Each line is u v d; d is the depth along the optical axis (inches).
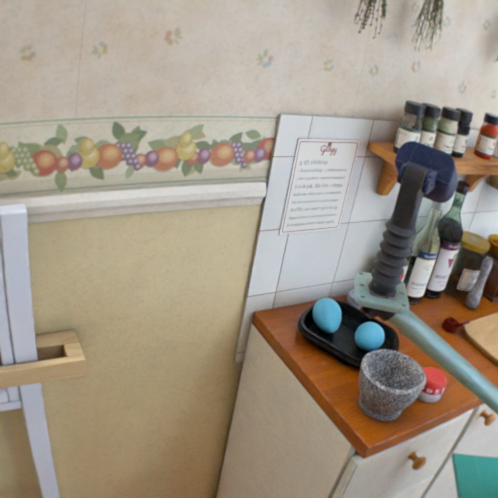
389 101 40.69
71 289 35.71
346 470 35.69
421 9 35.20
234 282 42.56
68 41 27.27
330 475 36.89
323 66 36.22
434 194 21.58
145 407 45.02
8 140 28.48
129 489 50.14
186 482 53.94
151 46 29.86
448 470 46.71
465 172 41.07
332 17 34.41
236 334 45.66
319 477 38.22
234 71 33.33
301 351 40.90
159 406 45.77
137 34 29.05
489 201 53.91
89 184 32.58
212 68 32.51
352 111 39.48
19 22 25.22
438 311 49.22
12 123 28.09
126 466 48.01
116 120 31.30
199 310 42.30
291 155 38.54
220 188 36.73
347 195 43.20
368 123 40.41
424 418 35.83
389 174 42.78
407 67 39.76
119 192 33.32
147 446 47.85
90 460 45.27
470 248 49.45
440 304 50.44
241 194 37.63
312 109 37.70
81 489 46.82
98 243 35.01
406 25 37.58
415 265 47.56
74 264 34.88
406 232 20.60
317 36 34.71
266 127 36.70
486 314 50.08
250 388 46.73
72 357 34.70
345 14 34.73
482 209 53.94
